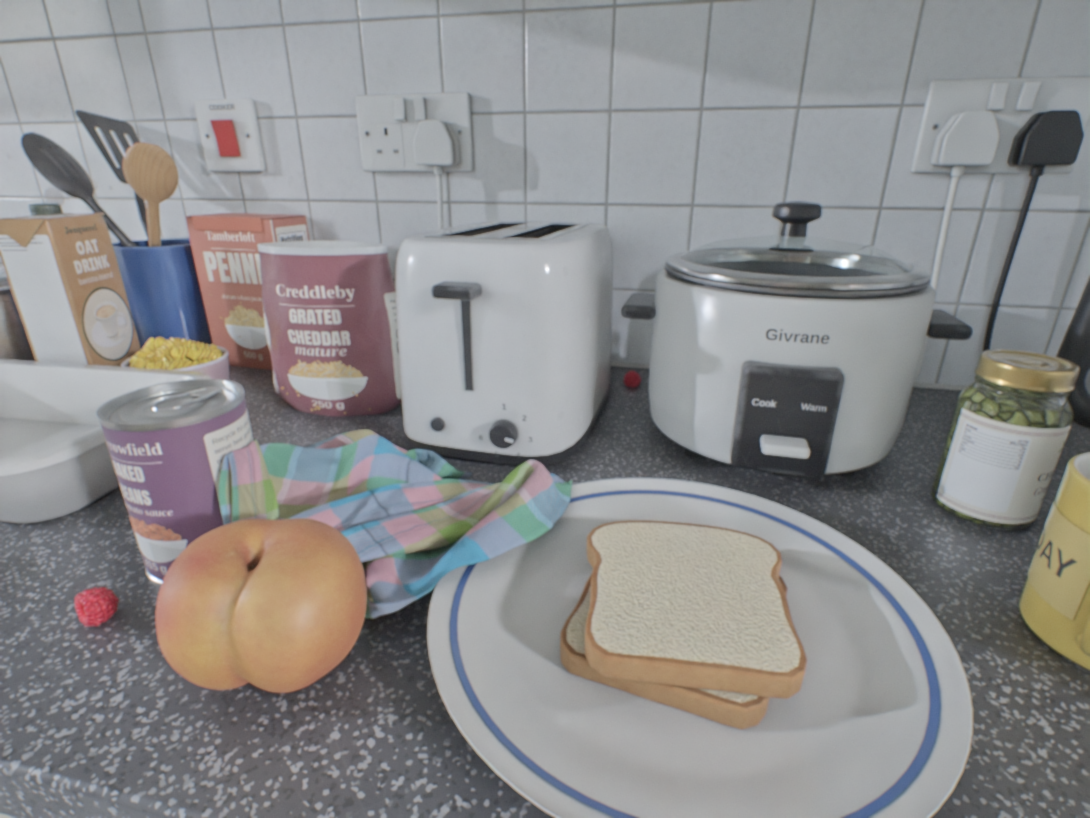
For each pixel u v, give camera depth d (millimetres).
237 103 727
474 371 461
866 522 416
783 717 257
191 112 756
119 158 740
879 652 286
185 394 353
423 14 653
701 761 237
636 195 675
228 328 733
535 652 292
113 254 668
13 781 243
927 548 387
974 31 554
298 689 279
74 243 609
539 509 378
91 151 809
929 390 674
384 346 573
